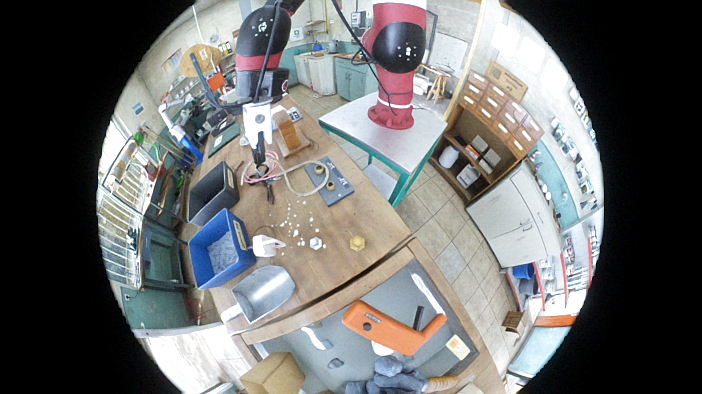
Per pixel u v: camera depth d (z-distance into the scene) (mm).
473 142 1038
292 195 380
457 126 1181
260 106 191
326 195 365
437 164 1468
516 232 716
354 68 1489
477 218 1161
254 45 90
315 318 249
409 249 318
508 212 771
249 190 391
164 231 881
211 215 315
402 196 1177
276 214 357
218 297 242
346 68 1604
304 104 2271
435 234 1228
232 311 199
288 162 432
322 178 387
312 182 397
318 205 367
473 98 667
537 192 438
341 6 793
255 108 187
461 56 1625
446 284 270
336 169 399
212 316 779
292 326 236
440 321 205
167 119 769
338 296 273
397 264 301
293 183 397
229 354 578
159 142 883
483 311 804
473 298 902
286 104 625
